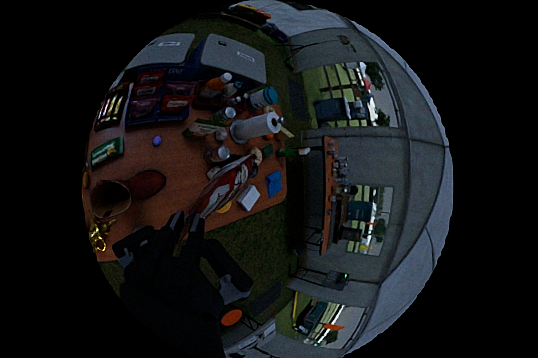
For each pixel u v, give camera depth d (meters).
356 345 0.533
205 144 0.636
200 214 0.163
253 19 1.193
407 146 1.522
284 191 1.141
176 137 0.521
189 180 0.591
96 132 0.168
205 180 0.653
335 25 1.251
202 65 0.571
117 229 0.314
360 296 1.887
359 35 1.106
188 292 0.067
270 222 2.241
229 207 0.764
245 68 0.791
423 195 1.405
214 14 0.731
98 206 0.154
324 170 1.852
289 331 3.815
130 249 0.074
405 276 1.186
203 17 0.641
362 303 1.676
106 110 0.172
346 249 2.557
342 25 1.111
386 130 1.745
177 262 0.082
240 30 1.330
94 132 0.150
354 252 2.440
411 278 0.926
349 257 2.520
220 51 0.610
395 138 1.661
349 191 2.128
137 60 0.206
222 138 0.654
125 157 0.349
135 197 0.349
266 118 0.593
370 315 1.224
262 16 1.108
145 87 0.255
